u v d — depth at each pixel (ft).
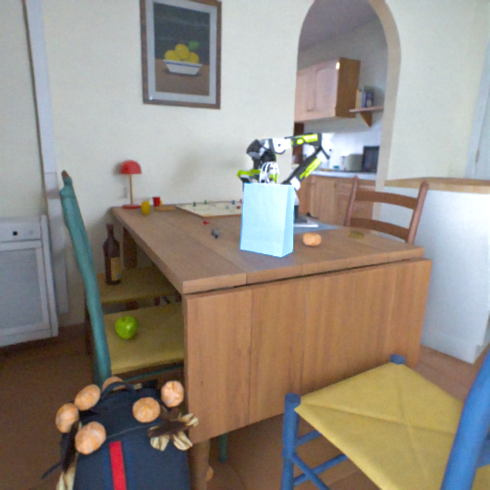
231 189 7.520
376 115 12.593
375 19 12.271
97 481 2.379
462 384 5.593
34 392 5.205
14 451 4.196
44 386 5.340
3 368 5.769
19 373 5.642
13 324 5.645
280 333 3.148
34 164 5.866
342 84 12.901
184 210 6.051
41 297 5.708
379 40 12.227
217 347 2.889
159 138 6.654
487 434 1.861
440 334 6.476
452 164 10.294
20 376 5.568
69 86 5.846
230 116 7.166
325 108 13.484
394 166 9.447
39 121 5.560
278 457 4.165
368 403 2.968
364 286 3.490
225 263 3.234
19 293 5.589
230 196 7.545
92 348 5.016
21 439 4.366
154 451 2.565
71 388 5.306
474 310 6.021
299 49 15.856
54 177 5.815
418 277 3.829
